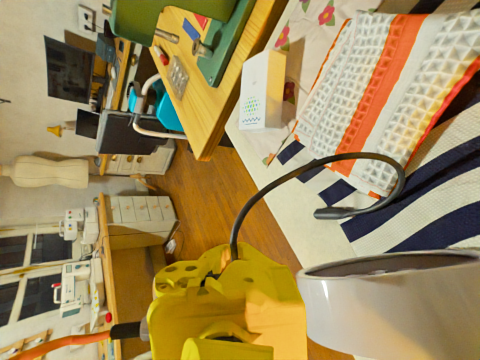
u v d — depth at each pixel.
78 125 2.692
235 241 0.192
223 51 0.495
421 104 0.221
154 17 0.431
